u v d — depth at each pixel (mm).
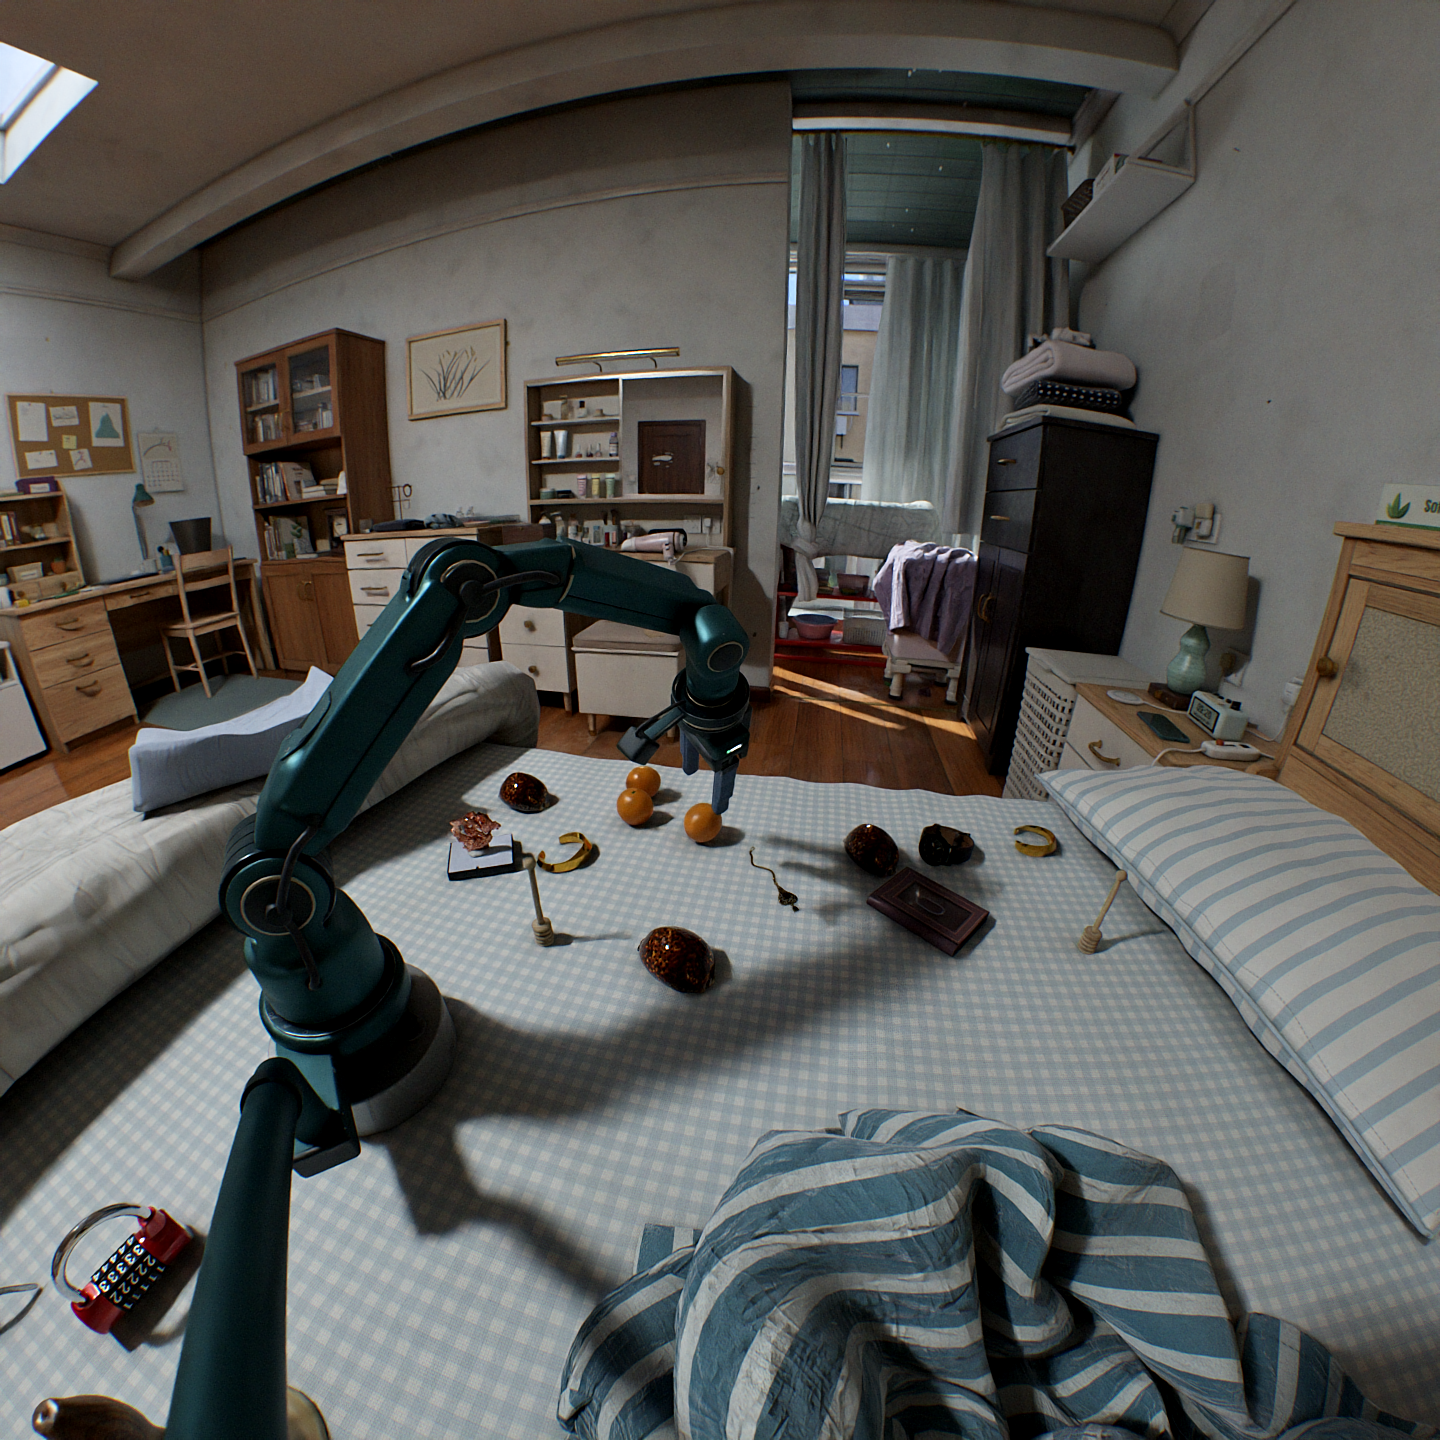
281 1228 106
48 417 1666
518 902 562
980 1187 207
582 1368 162
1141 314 1402
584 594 360
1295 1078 301
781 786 825
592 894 581
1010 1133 216
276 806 251
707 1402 114
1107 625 1653
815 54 1164
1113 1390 141
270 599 2592
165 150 1193
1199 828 503
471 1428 148
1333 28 412
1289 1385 115
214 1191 227
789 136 1680
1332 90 483
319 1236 224
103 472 2032
